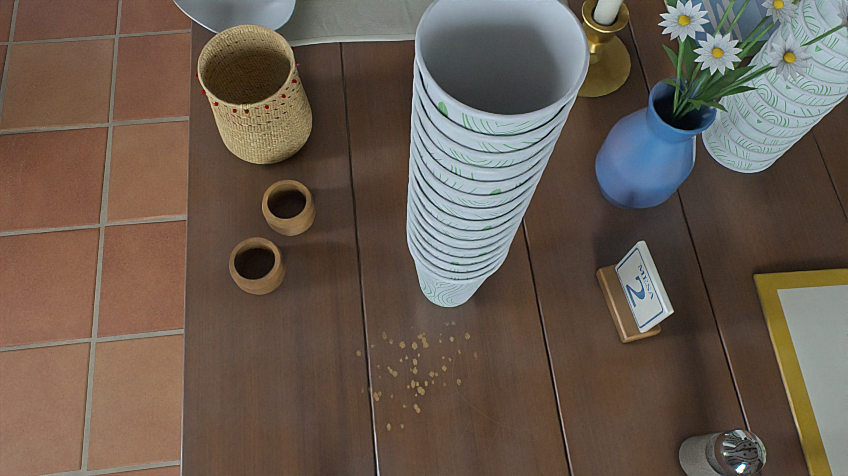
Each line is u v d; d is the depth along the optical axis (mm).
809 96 544
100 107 1532
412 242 484
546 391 570
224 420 551
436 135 318
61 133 1501
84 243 1401
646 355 585
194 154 647
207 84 589
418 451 547
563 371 577
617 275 598
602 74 687
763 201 648
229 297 592
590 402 567
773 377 581
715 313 603
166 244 1407
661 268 617
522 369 576
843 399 570
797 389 573
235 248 579
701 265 620
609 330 592
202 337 578
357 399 562
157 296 1361
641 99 690
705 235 632
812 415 564
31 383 1285
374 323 588
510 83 369
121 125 1515
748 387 577
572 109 682
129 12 1640
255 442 545
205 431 547
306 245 614
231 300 591
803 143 676
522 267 613
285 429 550
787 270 621
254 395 560
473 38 343
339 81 686
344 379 568
